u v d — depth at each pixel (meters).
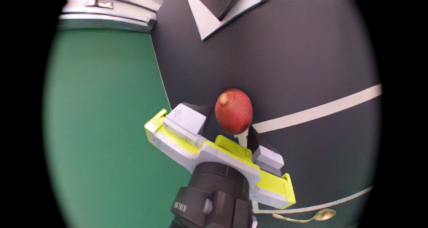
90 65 0.104
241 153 0.067
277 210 0.221
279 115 0.159
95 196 0.081
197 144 0.081
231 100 0.129
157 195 0.201
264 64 0.148
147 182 0.189
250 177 0.062
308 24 0.088
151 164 0.211
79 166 0.070
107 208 0.094
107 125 0.135
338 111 0.092
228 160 0.062
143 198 0.168
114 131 0.147
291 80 0.132
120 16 0.144
